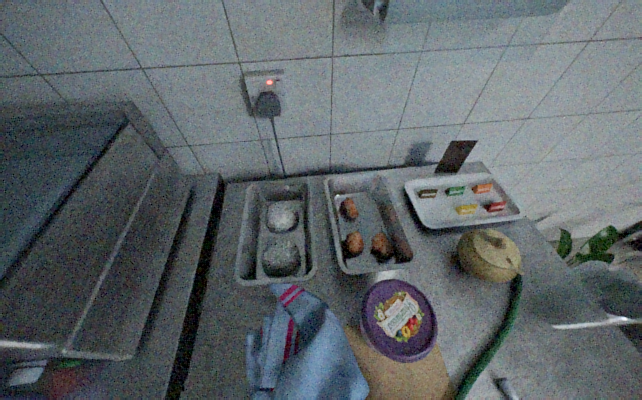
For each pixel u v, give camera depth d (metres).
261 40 0.443
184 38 0.427
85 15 0.387
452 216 0.570
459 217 0.568
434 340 0.309
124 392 0.371
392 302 0.343
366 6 0.384
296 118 0.585
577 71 0.565
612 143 0.795
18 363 0.291
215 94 0.515
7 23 0.385
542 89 0.595
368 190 0.620
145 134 0.465
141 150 0.449
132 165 0.422
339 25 0.437
